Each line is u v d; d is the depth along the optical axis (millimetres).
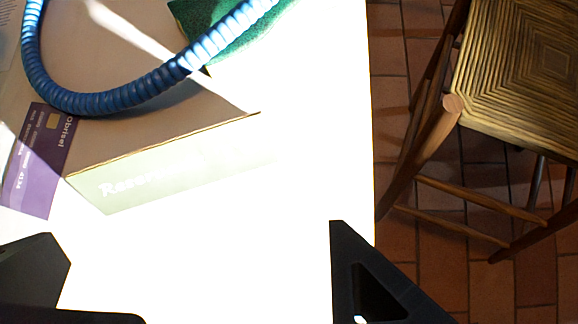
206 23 284
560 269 1160
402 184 883
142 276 263
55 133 298
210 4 289
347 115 283
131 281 263
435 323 89
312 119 285
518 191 1245
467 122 595
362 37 301
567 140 555
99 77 310
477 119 575
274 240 263
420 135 686
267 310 251
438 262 1208
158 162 246
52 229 277
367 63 297
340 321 93
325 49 299
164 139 289
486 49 612
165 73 264
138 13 325
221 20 262
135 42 316
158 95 300
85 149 293
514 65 608
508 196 1245
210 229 269
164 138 290
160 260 265
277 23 284
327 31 304
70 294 263
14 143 301
